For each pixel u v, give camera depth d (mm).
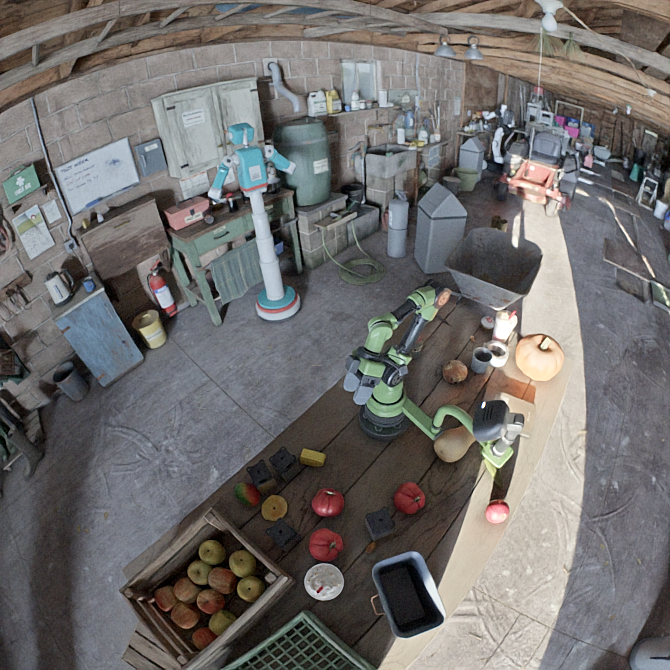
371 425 1063
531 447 981
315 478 981
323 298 2958
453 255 2265
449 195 2593
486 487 904
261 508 913
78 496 1596
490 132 5765
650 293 2785
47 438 1912
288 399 2161
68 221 1825
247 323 2769
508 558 1290
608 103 6003
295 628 637
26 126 1219
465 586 691
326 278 3196
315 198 2966
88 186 1821
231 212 2438
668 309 2510
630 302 2682
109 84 1534
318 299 2951
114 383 2330
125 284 2426
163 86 1854
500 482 888
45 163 1482
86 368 2394
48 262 1814
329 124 3294
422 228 2977
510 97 7140
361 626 641
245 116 2285
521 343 1201
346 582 738
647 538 1105
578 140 9304
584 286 2912
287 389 2224
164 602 615
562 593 1068
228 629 525
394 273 3195
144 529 1491
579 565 1153
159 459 1839
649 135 10937
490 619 1071
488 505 817
